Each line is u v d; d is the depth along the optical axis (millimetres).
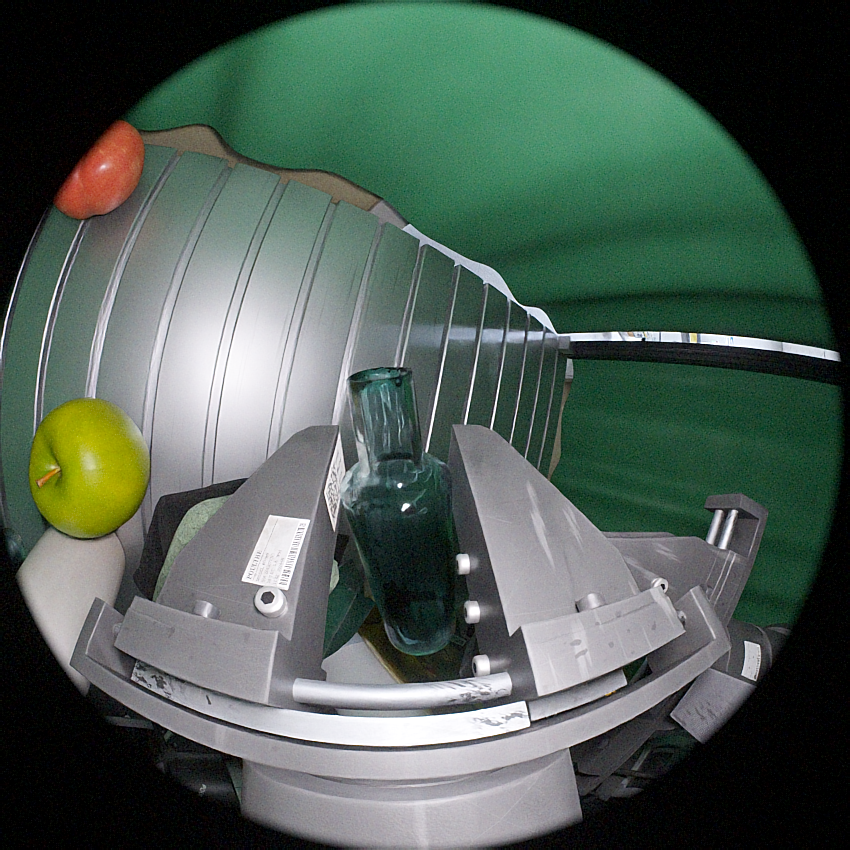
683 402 372
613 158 121
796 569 147
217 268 183
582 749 55
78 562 90
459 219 256
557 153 140
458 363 356
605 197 166
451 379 352
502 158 166
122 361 148
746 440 263
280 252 212
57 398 111
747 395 276
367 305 272
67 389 117
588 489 491
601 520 473
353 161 203
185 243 161
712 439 313
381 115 144
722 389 316
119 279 138
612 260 257
